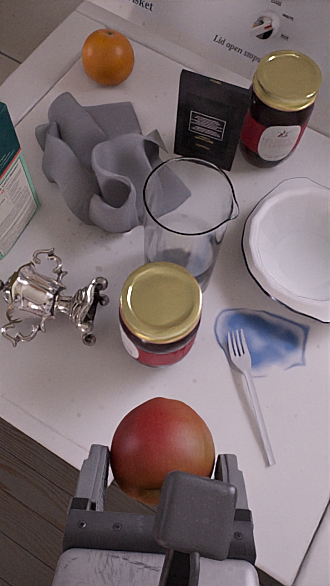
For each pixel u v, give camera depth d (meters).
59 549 1.280
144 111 0.664
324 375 0.539
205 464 0.289
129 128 0.645
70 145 0.604
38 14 1.026
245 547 0.236
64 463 1.359
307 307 0.523
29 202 0.566
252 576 0.223
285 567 0.468
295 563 0.470
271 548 0.474
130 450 0.286
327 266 0.582
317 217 0.593
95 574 0.218
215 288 0.572
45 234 0.588
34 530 1.294
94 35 0.625
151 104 0.669
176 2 0.679
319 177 0.636
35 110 0.657
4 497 1.320
